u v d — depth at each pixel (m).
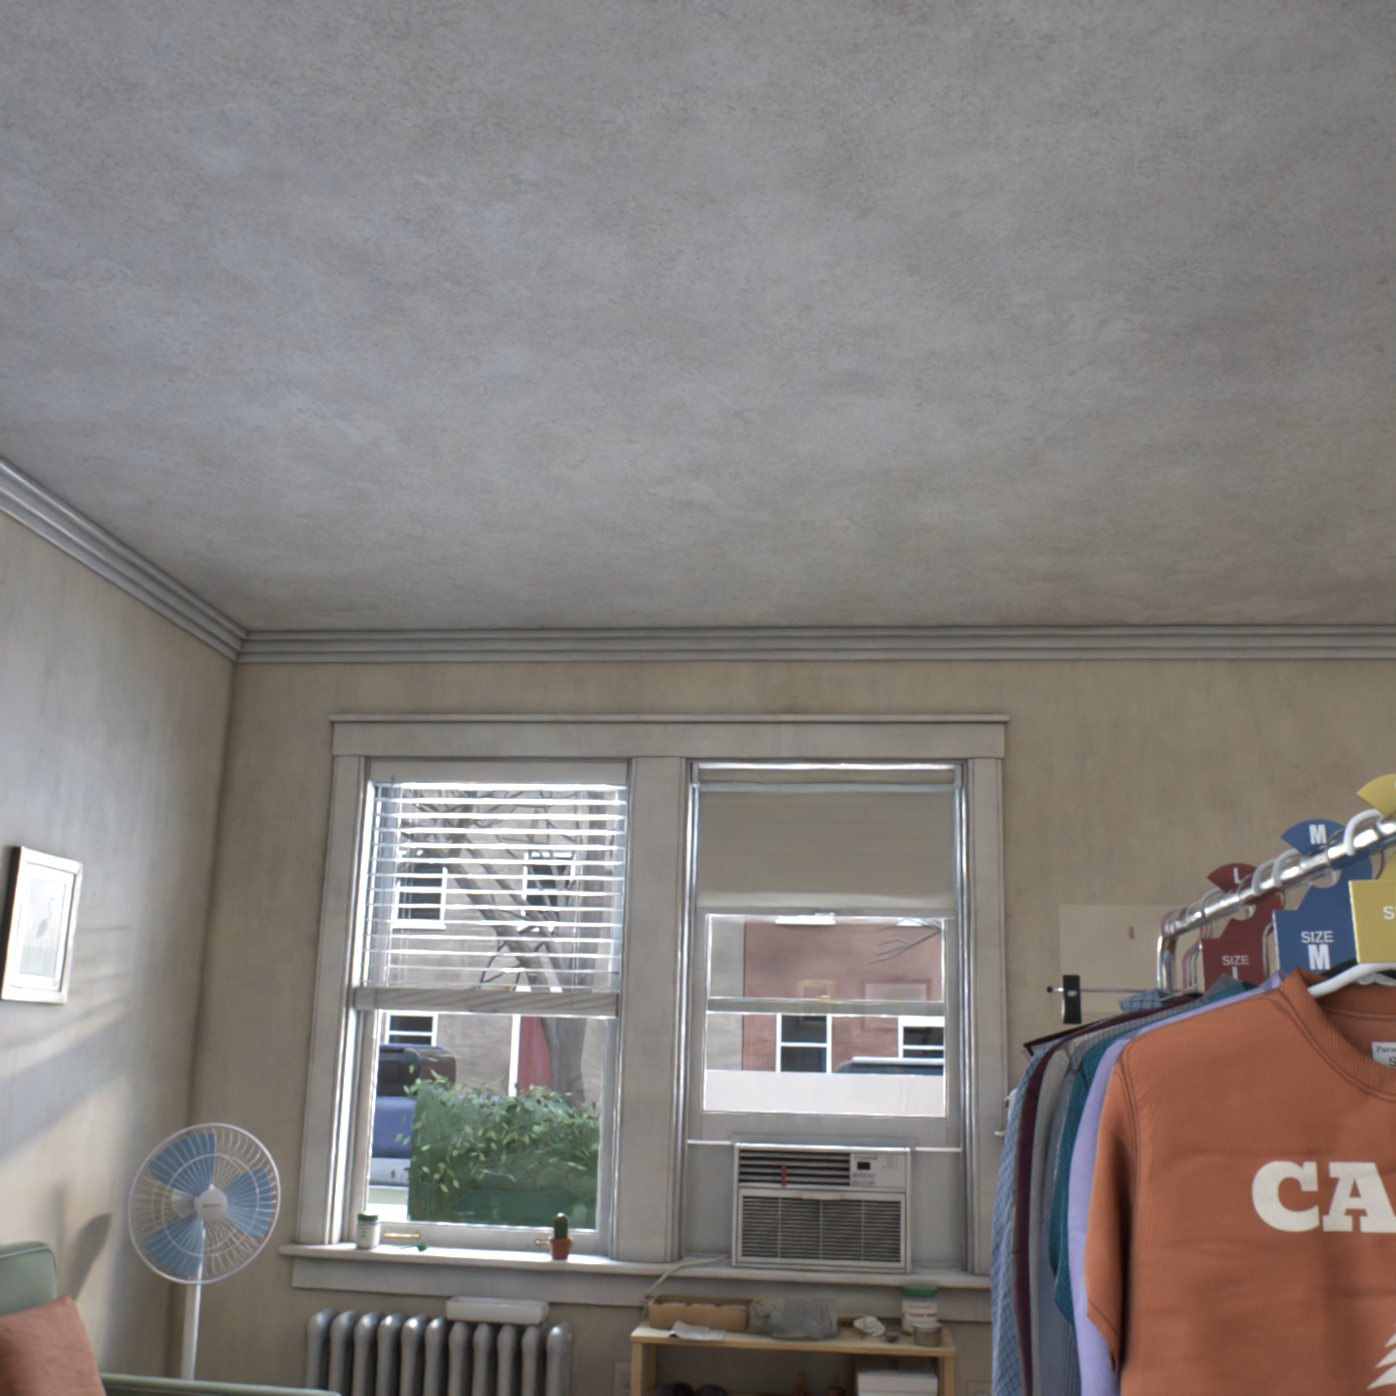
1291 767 3.938
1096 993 3.851
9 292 2.385
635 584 3.807
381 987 4.082
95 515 3.405
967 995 3.889
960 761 4.047
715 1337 3.451
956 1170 3.880
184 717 4.037
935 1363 3.671
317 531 3.478
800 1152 3.857
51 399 2.788
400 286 2.349
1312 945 1.251
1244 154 1.936
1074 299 2.328
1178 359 2.513
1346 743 3.937
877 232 2.158
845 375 2.616
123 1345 3.656
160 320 2.473
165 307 2.429
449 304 2.403
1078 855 3.946
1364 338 2.413
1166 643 4.032
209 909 4.188
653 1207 3.822
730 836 4.116
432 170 2.033
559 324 2.461
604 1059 4.048
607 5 1.698
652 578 3.755
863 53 1.768
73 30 1.751
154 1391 3.046
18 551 3.223
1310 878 1.287
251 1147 4.005
